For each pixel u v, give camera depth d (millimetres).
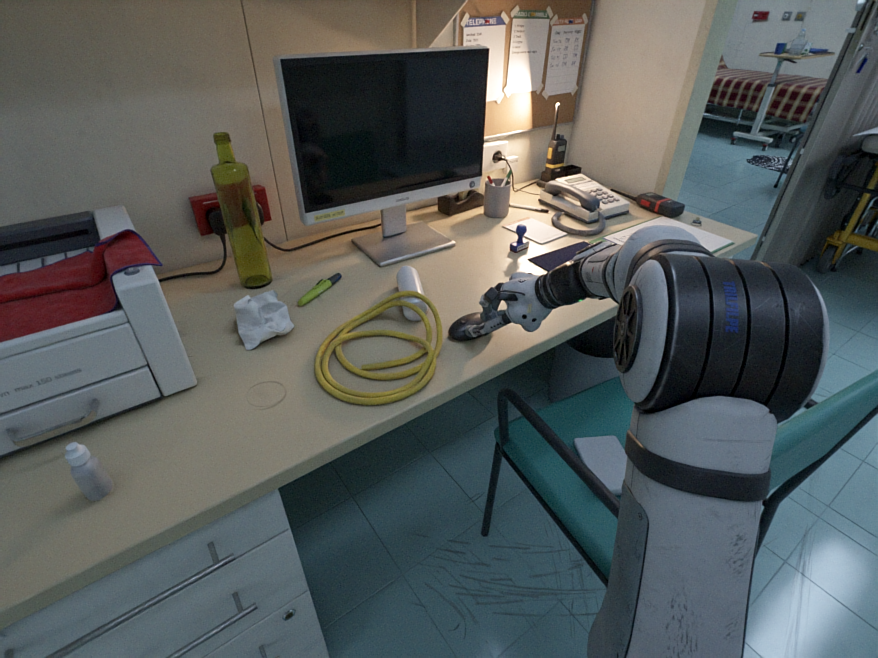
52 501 593
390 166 1085
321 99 929
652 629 277
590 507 924
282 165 1133
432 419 1727
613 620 309
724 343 251
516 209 1432
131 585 600
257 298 903
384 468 1545
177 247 1080
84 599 568
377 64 957
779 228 2434
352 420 712
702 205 3561
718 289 259
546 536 1355
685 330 254
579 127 1645
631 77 1437
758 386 254
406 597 1213
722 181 4040
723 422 259
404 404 741
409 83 1015
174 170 1004
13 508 585
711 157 4658
